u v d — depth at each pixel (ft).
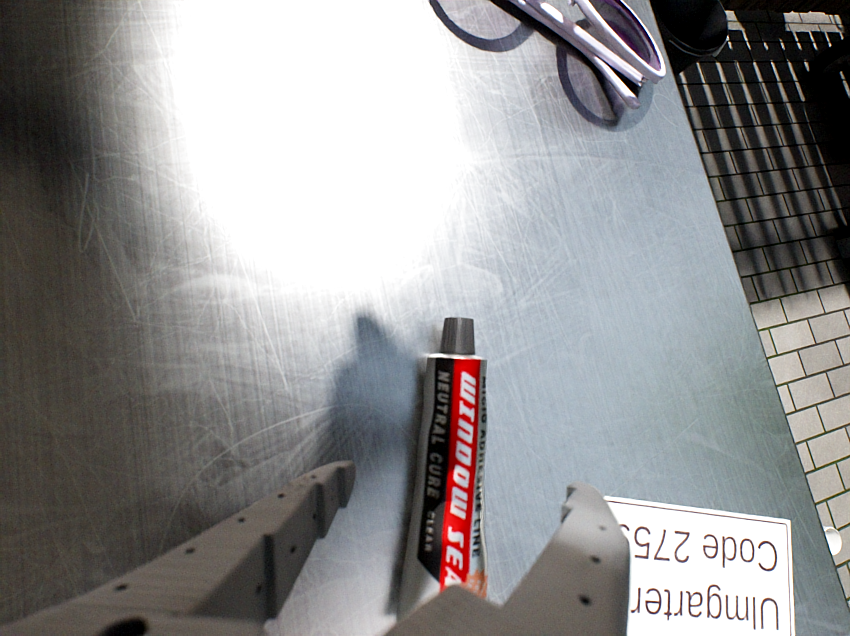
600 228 0.589
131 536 0.388
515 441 0.496
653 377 0.561
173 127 0.473
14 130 0.433
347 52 0.547
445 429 0.411
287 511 0.249
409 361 0.485
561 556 0.205
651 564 0.503
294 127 0.509
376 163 0.525
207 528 0.404
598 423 0.527
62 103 0.450
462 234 0.535
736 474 0.562
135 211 0.446
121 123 0.460
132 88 0.471
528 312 0.535
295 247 0.479
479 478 0.419
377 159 0.527
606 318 0.562
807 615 0.545
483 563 0.414
